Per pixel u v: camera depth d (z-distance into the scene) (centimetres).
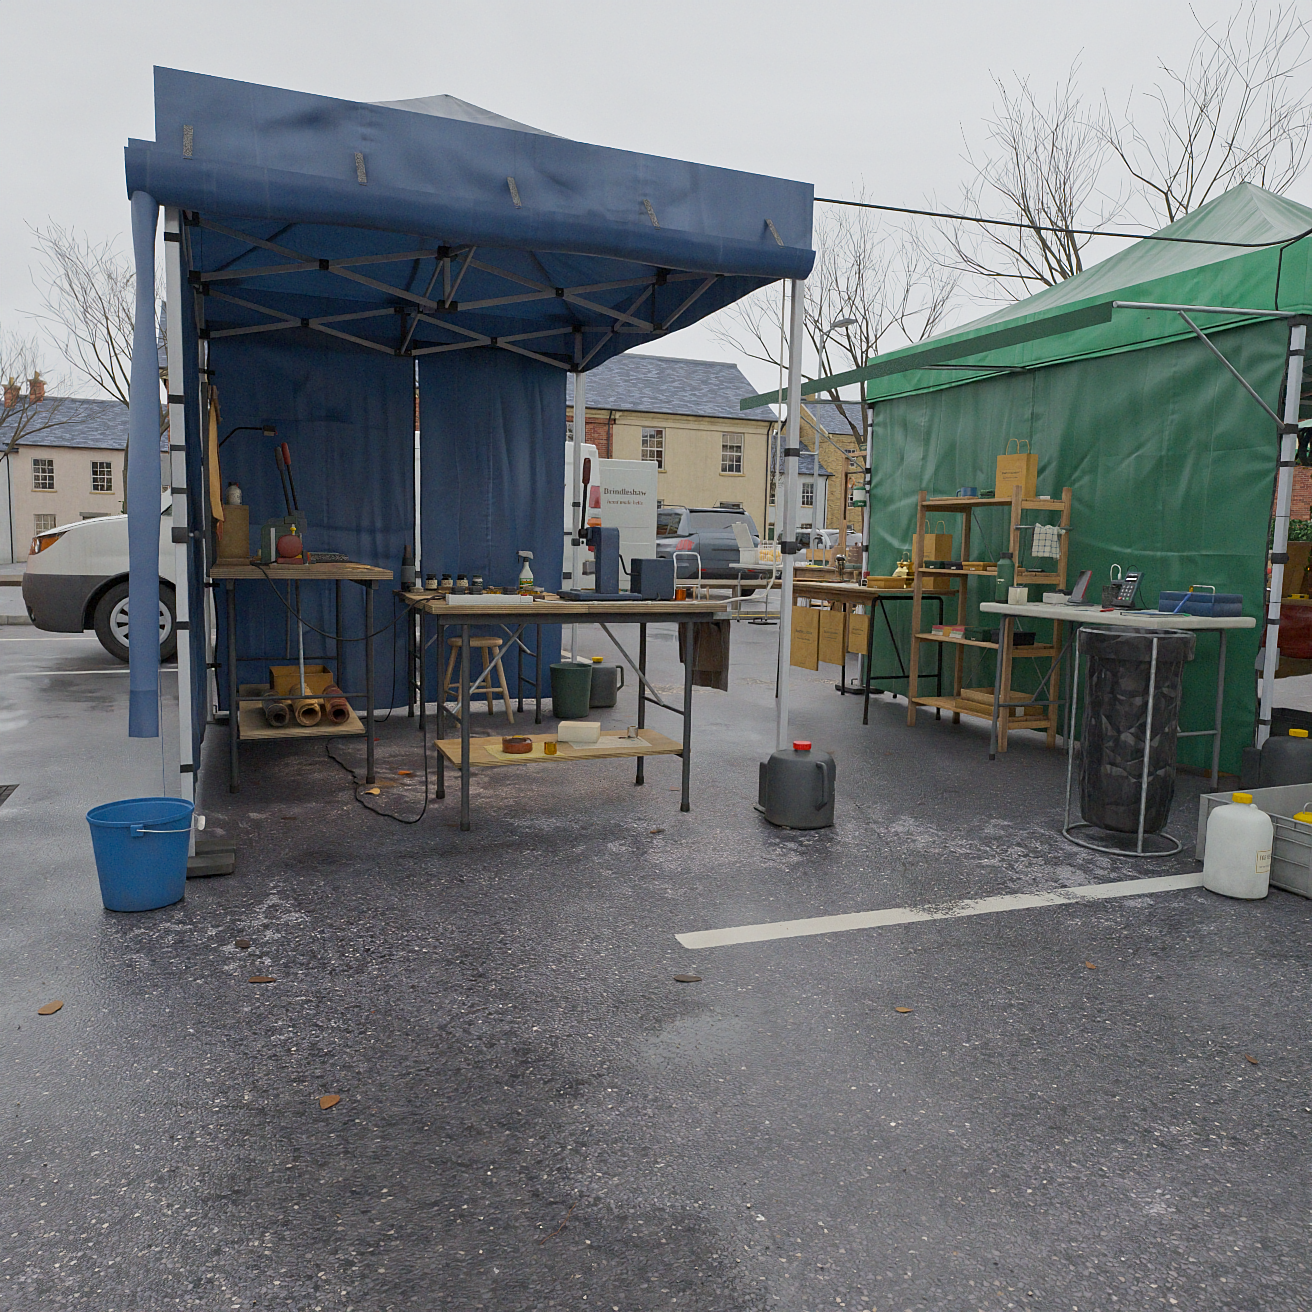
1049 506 490.2
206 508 355.0
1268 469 414.7
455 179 304.9
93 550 730.1
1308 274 397.5
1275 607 413.4
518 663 577.1
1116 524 485.2
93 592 730.1
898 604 648.1
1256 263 415.8
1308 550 538.6
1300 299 399.2
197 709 413.8
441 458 561.9
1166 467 459.9
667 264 326.6
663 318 476.6
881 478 663.5
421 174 301.3
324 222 286.8
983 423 573.6
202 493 515.0
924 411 621.5
